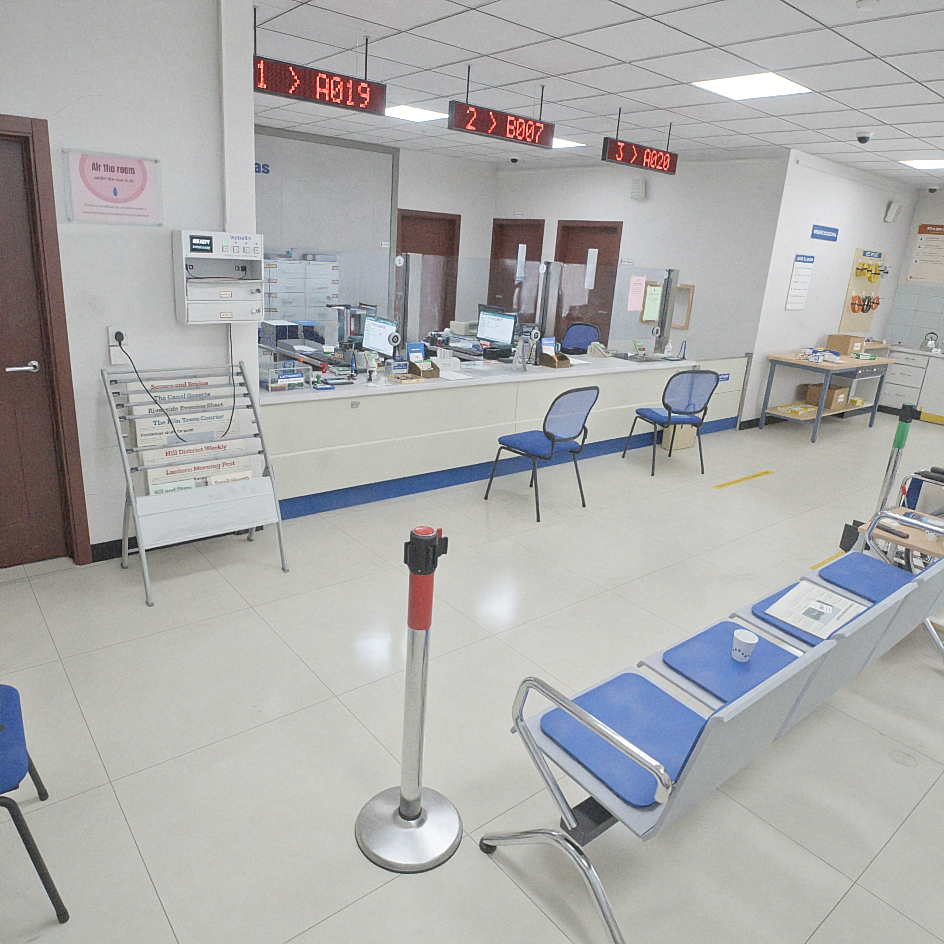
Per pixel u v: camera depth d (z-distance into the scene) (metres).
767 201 6.697
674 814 1.539
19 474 3.302
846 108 4.715
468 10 3.332
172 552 3.675
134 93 3.040
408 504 4.588
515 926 1.758
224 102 3.248
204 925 1.699
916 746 2.536
